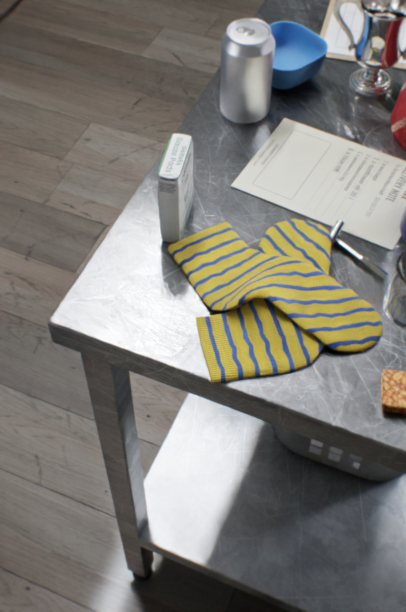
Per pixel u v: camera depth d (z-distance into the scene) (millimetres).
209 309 840
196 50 2575
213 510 1349
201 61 2538
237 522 1335
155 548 1319
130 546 1368
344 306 829
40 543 1559
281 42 1112
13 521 1588
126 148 2282
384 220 916
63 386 1784
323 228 892
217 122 1031
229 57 950
